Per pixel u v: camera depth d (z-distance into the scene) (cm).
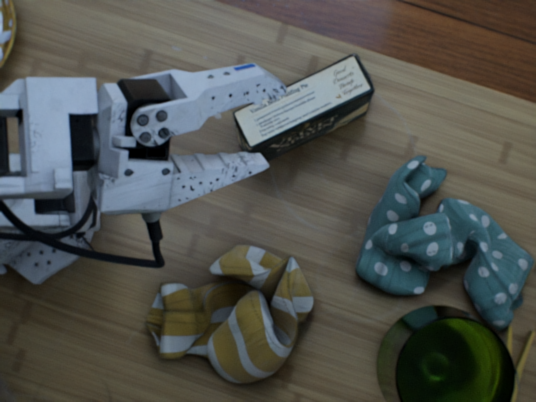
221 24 81.4
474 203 79.5
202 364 78.8
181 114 47.9
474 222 75.8
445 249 73.1
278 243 79.6
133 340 79.1
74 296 79.5
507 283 75.6
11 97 46.9
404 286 76.2
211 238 79.7
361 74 72.0
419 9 164.9
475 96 80.4
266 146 72.8
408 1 165.1
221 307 78.3
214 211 79.9
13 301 79.6
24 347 79.2
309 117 71.4
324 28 165.0
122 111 47.6
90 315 79.4
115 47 81.5
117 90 48.7
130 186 49.3
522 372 78.1
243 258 75.5
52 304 79.5
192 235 79.8
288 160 80.2
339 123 77.7
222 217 79.9
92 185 50.6
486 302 75.7
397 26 164.7
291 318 72.5
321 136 80.3
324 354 78.6
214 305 78.0
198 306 78.0
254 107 71.7
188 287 79.4
